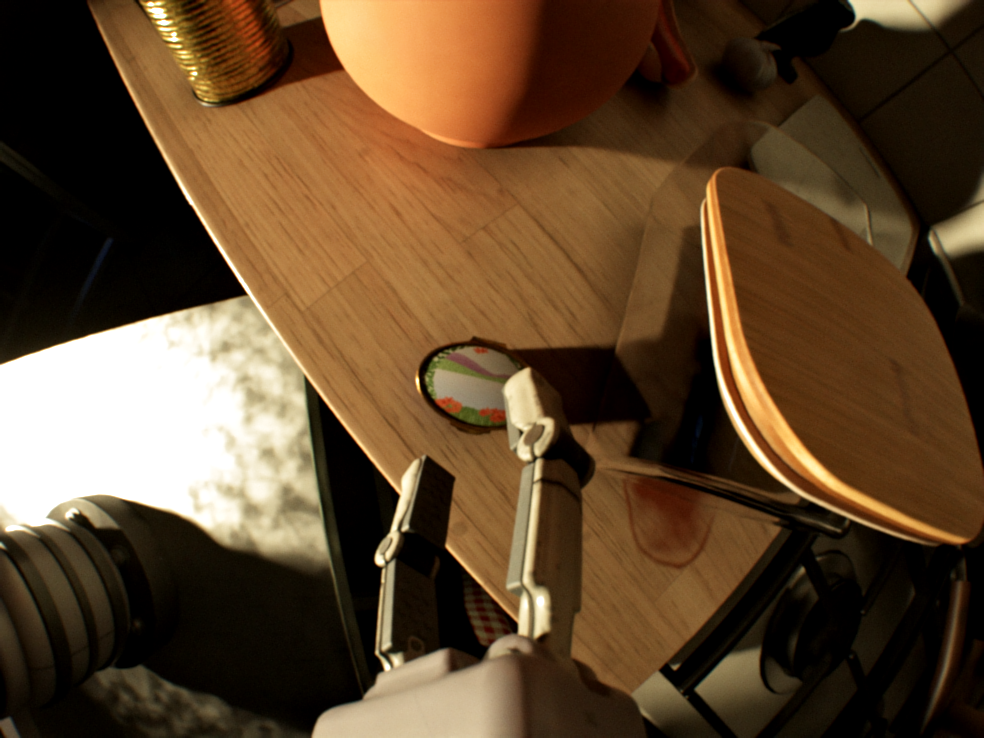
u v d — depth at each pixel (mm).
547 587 60
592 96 135
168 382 359
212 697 321
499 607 483
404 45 109
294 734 326
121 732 293
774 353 56
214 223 186
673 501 191
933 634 206
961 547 173
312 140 196
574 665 52
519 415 104
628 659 180
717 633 199
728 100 233
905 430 52
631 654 180
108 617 238
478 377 169
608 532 187
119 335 358
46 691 148
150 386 357
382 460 181
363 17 103
